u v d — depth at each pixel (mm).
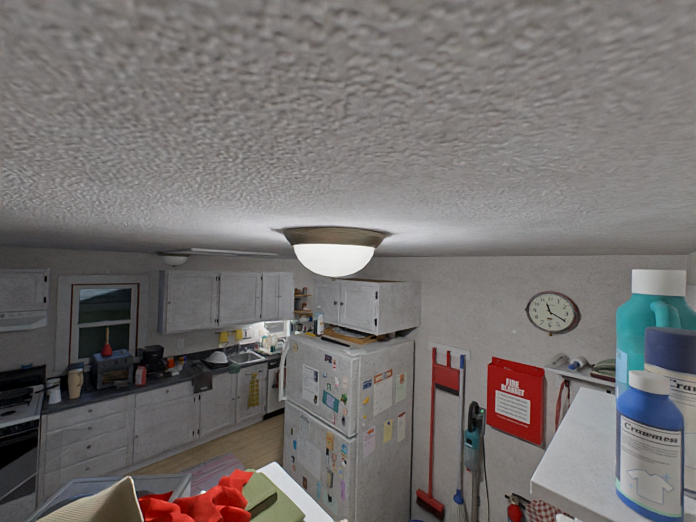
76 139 255
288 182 364
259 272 4255
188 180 370
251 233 974
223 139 245
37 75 168
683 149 241
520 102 179
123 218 720
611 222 580
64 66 160
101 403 2798
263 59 148
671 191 359
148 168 327
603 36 129
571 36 129
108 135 245
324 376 1987
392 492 2152
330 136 233
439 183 350
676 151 245
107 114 210
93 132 240
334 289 2308
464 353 2091
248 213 594
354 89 171
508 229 712
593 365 1534
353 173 322
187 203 513
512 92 170
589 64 146
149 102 192
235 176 346
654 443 319
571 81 159
